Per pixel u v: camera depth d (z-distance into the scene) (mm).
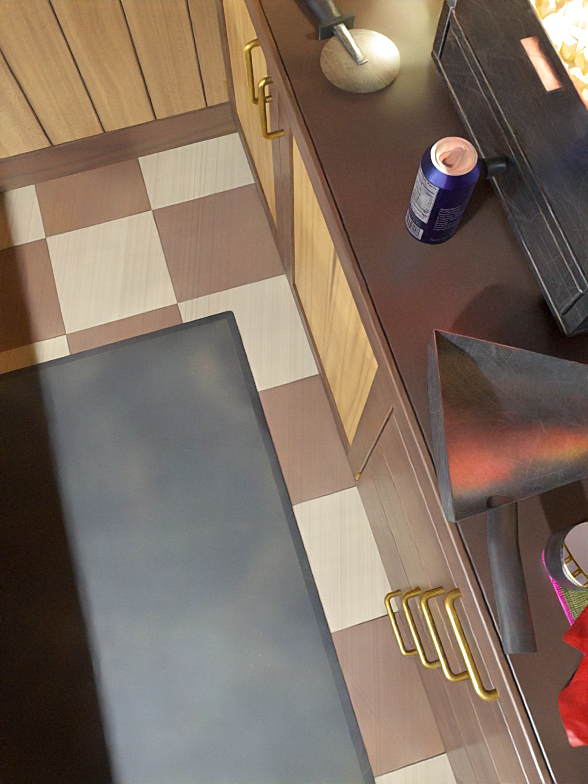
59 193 1818
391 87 798
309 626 1455
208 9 1483
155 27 1485
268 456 1576
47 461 1576
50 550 1510
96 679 1424
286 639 1447
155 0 1423
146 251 1759
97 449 1584
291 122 814
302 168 1039
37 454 1581
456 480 641
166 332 1680
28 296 1720
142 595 1478
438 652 855
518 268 721
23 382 1639
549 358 632
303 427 1605
